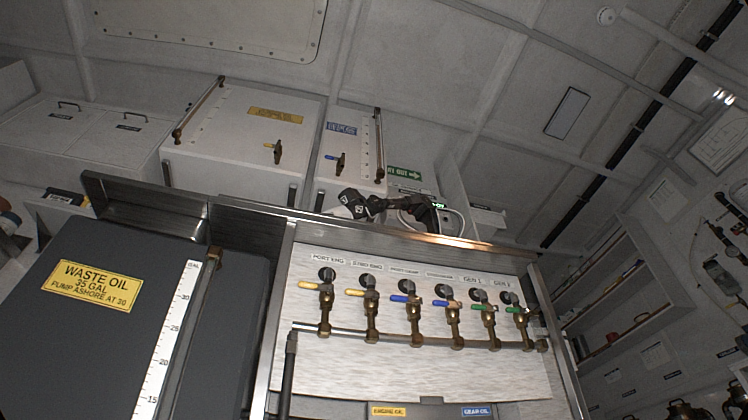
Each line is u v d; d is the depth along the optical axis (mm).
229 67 1640
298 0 1423
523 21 1475
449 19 1503
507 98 1787
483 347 764
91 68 1583
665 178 2019
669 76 1608
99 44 1493
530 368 787
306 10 1458
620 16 1403
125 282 623
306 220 848
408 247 919
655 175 2076
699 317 1620
